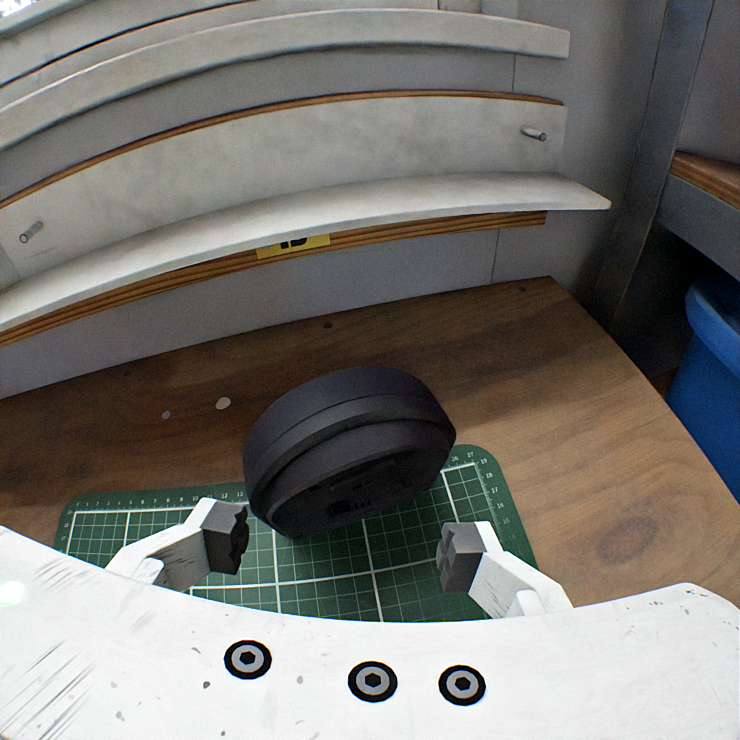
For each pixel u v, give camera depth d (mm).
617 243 259
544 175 217
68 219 169
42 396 273
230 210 194
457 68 192
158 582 67
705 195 162
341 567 168
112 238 188
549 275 343
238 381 269
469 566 91
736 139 248
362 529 182
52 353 267
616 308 282
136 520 187
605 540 162
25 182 166
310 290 301
